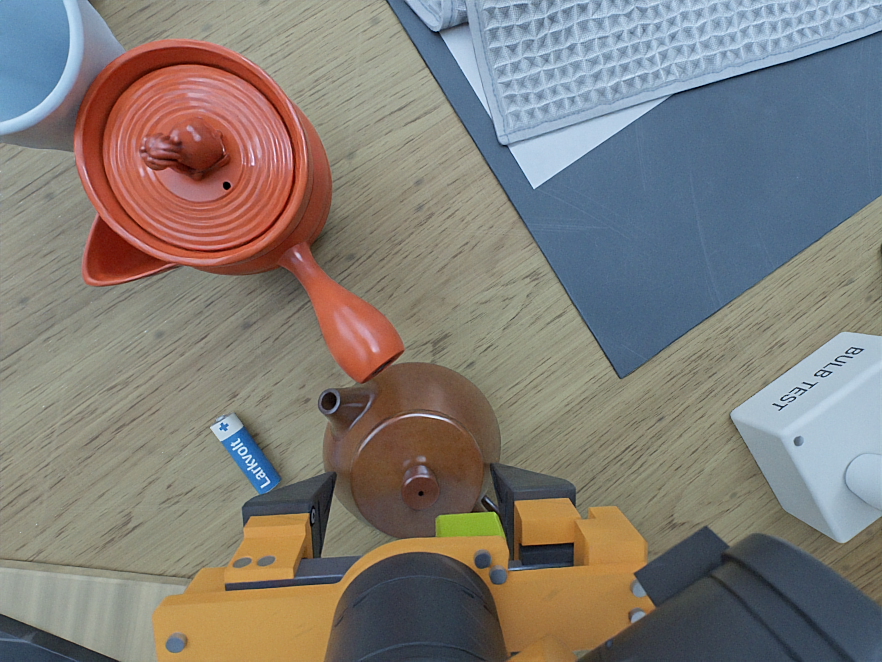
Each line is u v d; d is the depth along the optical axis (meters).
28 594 0.255
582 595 0.154
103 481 0.262
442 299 0.275
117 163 0.168
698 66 0.271
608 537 0.160
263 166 0.174
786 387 0.297
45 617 0.258
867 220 0.306
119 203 0.173
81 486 0.261
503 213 0.273
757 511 0.323
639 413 0.301
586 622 0.155
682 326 0.294
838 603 0.062
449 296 0.275
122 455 0.262
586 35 0.260
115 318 0.252
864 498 0.262
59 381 0.252
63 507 0.261
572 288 0.281
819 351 0.307
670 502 0.313
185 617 0.144
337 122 0.254
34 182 0.239
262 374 0.266
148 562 0.271
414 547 0.146
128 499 0.265
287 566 0.154
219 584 0.162
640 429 0.303
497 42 0.251
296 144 0.175
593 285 0.283
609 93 0.266
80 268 0.247
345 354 0.193
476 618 0.126
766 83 0.281
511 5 0.246
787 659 0.062
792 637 0.063
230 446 0.255
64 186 0.241
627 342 0.291
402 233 0.267
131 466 0.263
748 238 0.293
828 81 0.286
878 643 0.057
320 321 0.200
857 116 0.292
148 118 0.167
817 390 0.279
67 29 0.194
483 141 0.263
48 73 0.208
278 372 0.267
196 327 0.258
